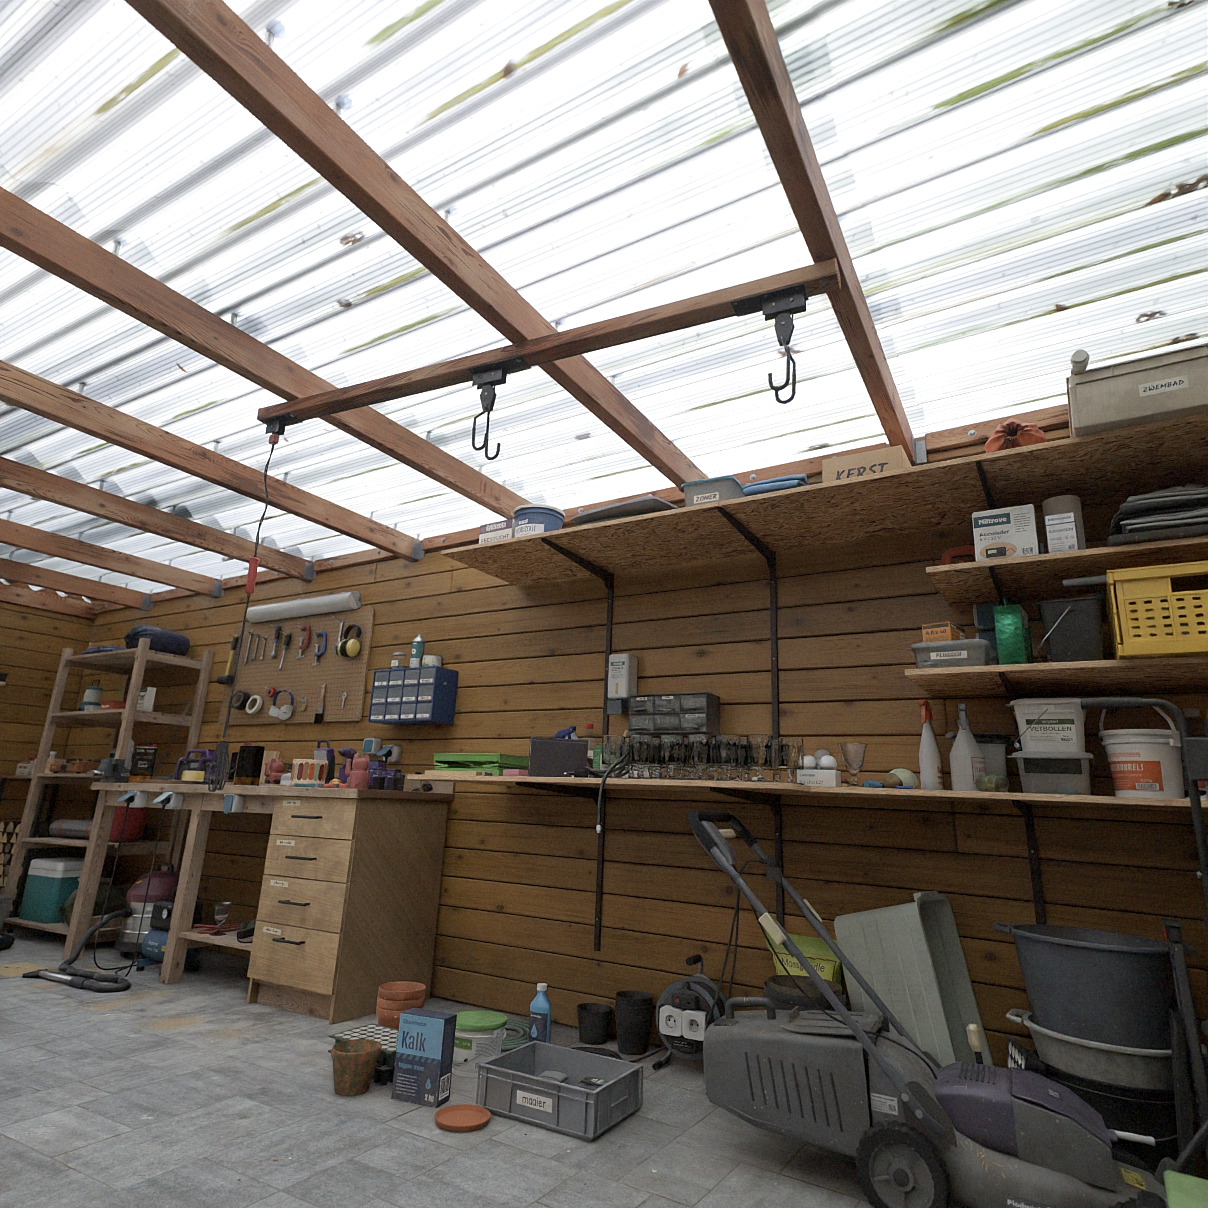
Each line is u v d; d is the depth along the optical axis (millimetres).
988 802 2605
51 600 5861
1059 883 2474
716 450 3209
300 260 2190
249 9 1528
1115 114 1746
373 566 4564
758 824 3006
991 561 2369
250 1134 2133
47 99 1782
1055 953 2145
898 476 2484
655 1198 1868
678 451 3187
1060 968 2134
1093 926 2407
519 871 3526
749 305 2029
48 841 4800
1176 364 2105
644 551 3308
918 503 2687
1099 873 2429
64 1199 1797
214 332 2427
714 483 3006
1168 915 2333
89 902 4281
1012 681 2434
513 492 3685
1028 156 1842
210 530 4309
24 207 2019
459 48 1615
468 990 3515
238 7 1520
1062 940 2125
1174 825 2368
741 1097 2056
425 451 3187
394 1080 2407
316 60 1623
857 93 1698
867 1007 2460
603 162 1853
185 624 5449
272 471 3589
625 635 3531
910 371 2641
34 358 2836
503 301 2200
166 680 5401
